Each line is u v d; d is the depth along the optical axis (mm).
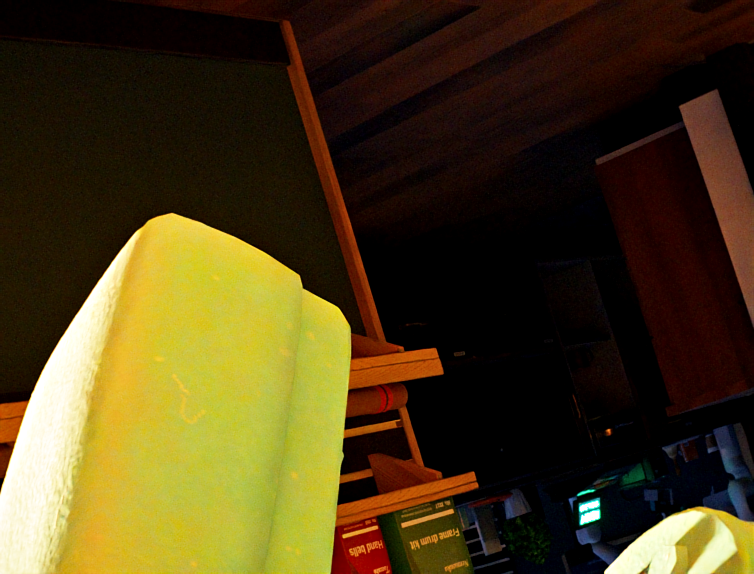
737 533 85
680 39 4042
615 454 6289
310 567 64
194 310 70
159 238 74
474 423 5606
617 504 8255
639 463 6619
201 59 2836
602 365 6659
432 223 5460
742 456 6816
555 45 3765
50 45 2539
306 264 2874
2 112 2406
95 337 72
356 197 4722
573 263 6641
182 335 69
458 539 2709
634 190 4643
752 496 7788
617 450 6312
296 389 71
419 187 4846
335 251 2955
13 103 2431
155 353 68
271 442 67
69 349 76
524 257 6357
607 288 7134
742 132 4243
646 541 93
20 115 2434
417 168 4592
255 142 2878
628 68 4180
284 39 3033
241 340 70
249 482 65
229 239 76
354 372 2594
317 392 72
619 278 7095
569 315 6745
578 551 6363
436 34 3412
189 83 2787
